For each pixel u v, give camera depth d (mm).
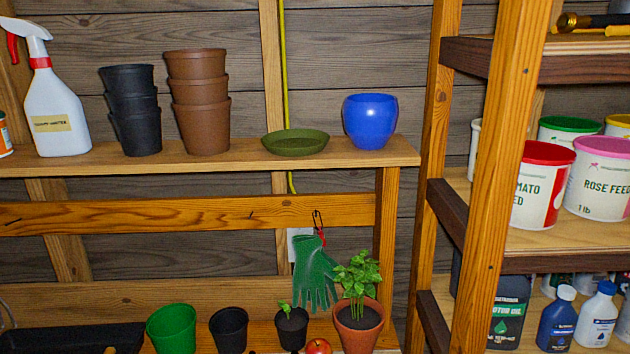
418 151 1009
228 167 738
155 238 1093
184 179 1026
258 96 946
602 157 632
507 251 597
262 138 808
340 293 1044
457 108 967
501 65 518
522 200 631
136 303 1044
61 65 910
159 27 882
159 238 1094
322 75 930
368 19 884
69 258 1029
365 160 738
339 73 929
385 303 972
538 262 611
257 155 769
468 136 995
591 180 654
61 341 999
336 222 960
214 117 742
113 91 724
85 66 912
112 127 969
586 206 671
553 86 950
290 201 936
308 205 941
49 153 782
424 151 883
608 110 976
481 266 607
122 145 776
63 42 891
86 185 1028
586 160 655
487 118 563
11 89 846
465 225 666
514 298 744
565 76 500
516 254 600
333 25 887
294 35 894
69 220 944
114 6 864
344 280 867
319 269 973
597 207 659
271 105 866
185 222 953
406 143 820
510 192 558
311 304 1003
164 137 981
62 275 1029
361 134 757
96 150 825
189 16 875
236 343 937
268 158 750
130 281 1031
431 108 823
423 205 903
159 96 942
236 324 1012
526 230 644
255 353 951
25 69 889
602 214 659
